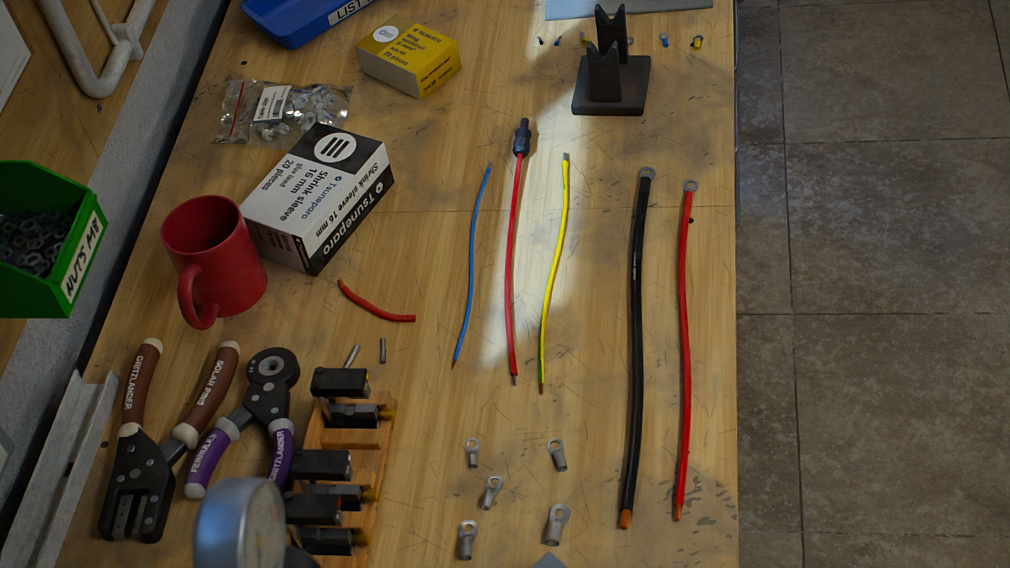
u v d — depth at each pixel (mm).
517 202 1376
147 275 1382
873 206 2510
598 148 1413
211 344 1305
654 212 1338
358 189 1363
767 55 2842
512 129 1452
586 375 1214
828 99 2723
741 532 2092
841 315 2349
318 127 1408
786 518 2097
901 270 2397
